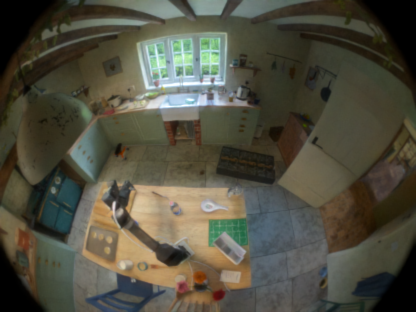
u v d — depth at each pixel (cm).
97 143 200.0
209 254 79.8
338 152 99.7
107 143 230.2
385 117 36.5
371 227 105.9
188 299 73.6
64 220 119.2
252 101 195.7
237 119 208.2
